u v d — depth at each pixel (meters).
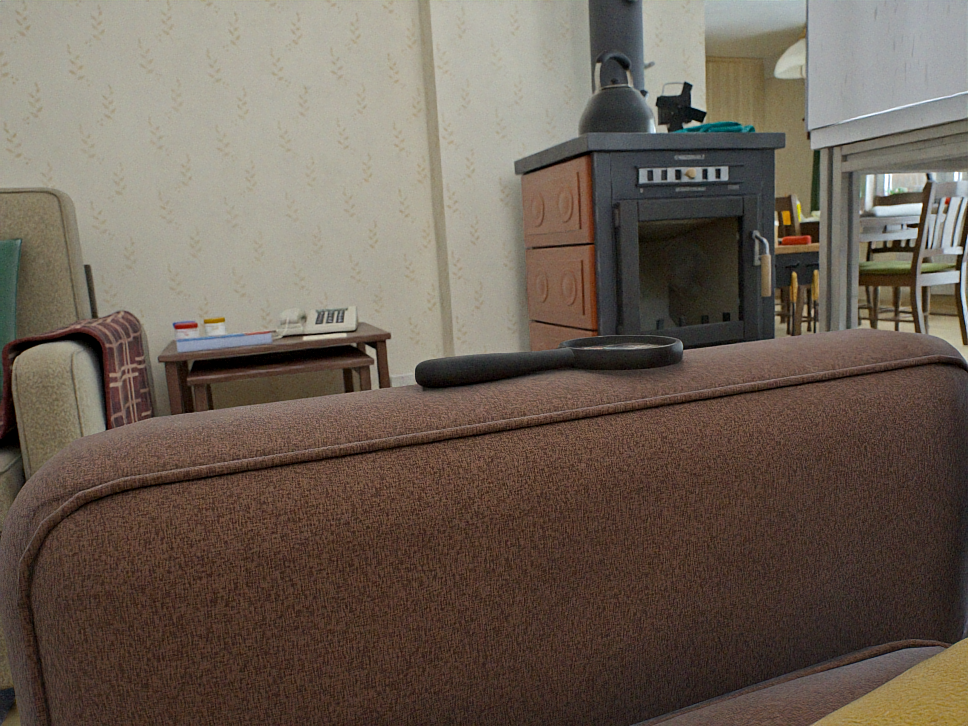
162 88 1.881
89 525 0.322
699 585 0.431
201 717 0.333
